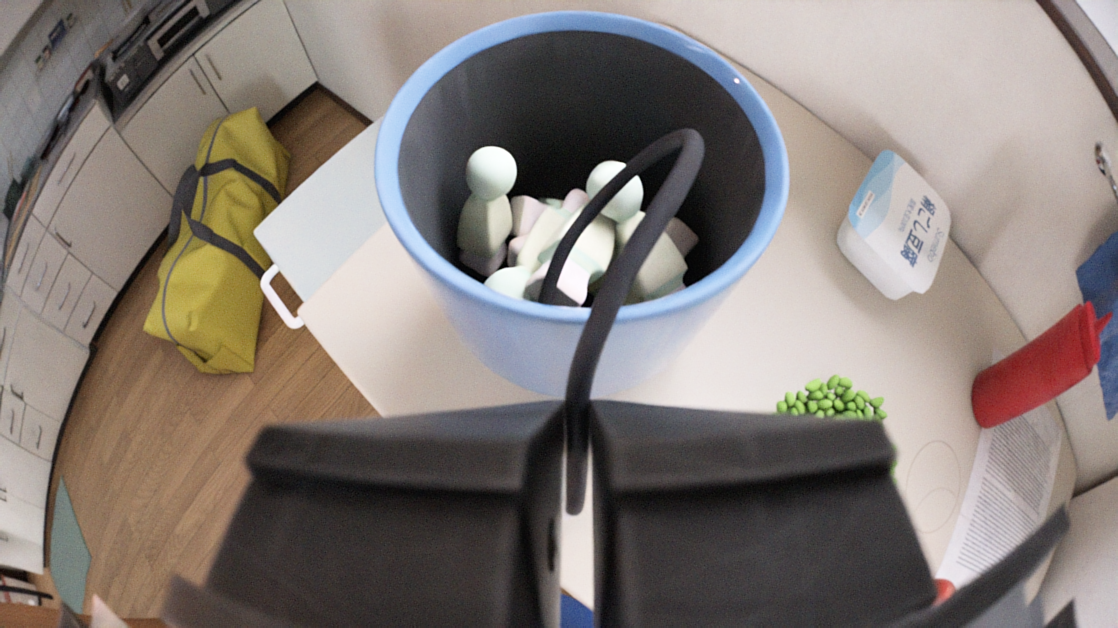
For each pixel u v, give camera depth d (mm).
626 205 213
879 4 239
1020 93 164
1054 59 85
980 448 271
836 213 345
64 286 874
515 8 571
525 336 161
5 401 513
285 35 1199
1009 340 304
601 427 53
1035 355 199
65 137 597
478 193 227
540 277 206
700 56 189
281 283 1279
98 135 748
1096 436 185
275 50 1212
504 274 225
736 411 60
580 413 116
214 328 996
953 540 246
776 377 300
